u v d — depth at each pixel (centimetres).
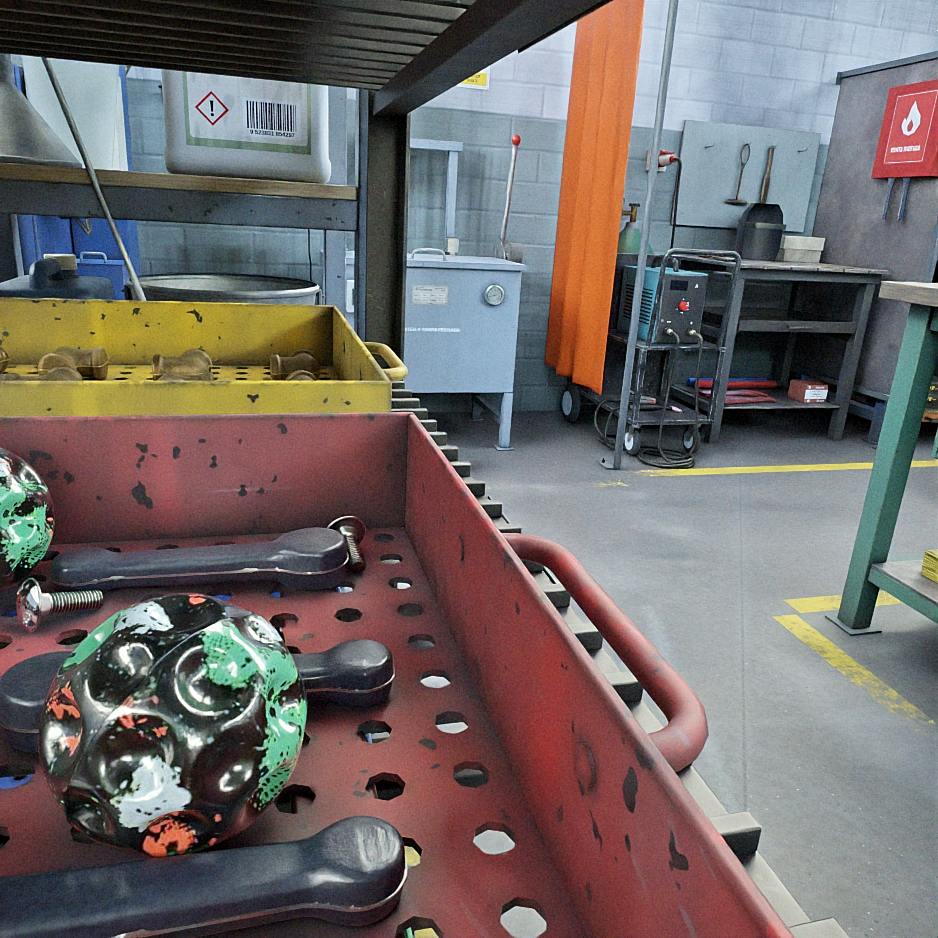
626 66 300.6
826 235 408.0
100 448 35.2
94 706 17.0
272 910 17.1
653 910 14.7
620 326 358.8
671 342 330.3
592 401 390.9
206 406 43.1
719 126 383.1
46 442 34.6
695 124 379.6
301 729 19.6
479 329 319.8
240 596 32.4
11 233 121.3
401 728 24.8
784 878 123.5
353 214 87.4
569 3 34.1
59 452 34.8
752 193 399.2
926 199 346.3
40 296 99.9
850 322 367.1
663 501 288.3
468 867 19.7
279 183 84.5
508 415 335.8
